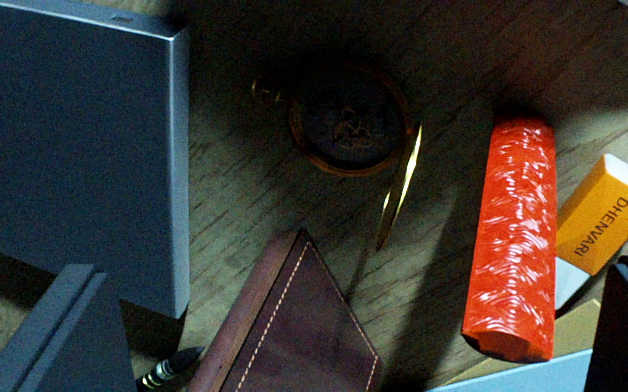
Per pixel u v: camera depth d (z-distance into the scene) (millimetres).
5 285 361
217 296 304
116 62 223
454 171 228
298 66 223
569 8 183
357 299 278
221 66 232
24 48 232
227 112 243
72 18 218
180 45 218
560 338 248
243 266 287
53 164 263
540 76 198
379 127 216
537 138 192
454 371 286
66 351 82
